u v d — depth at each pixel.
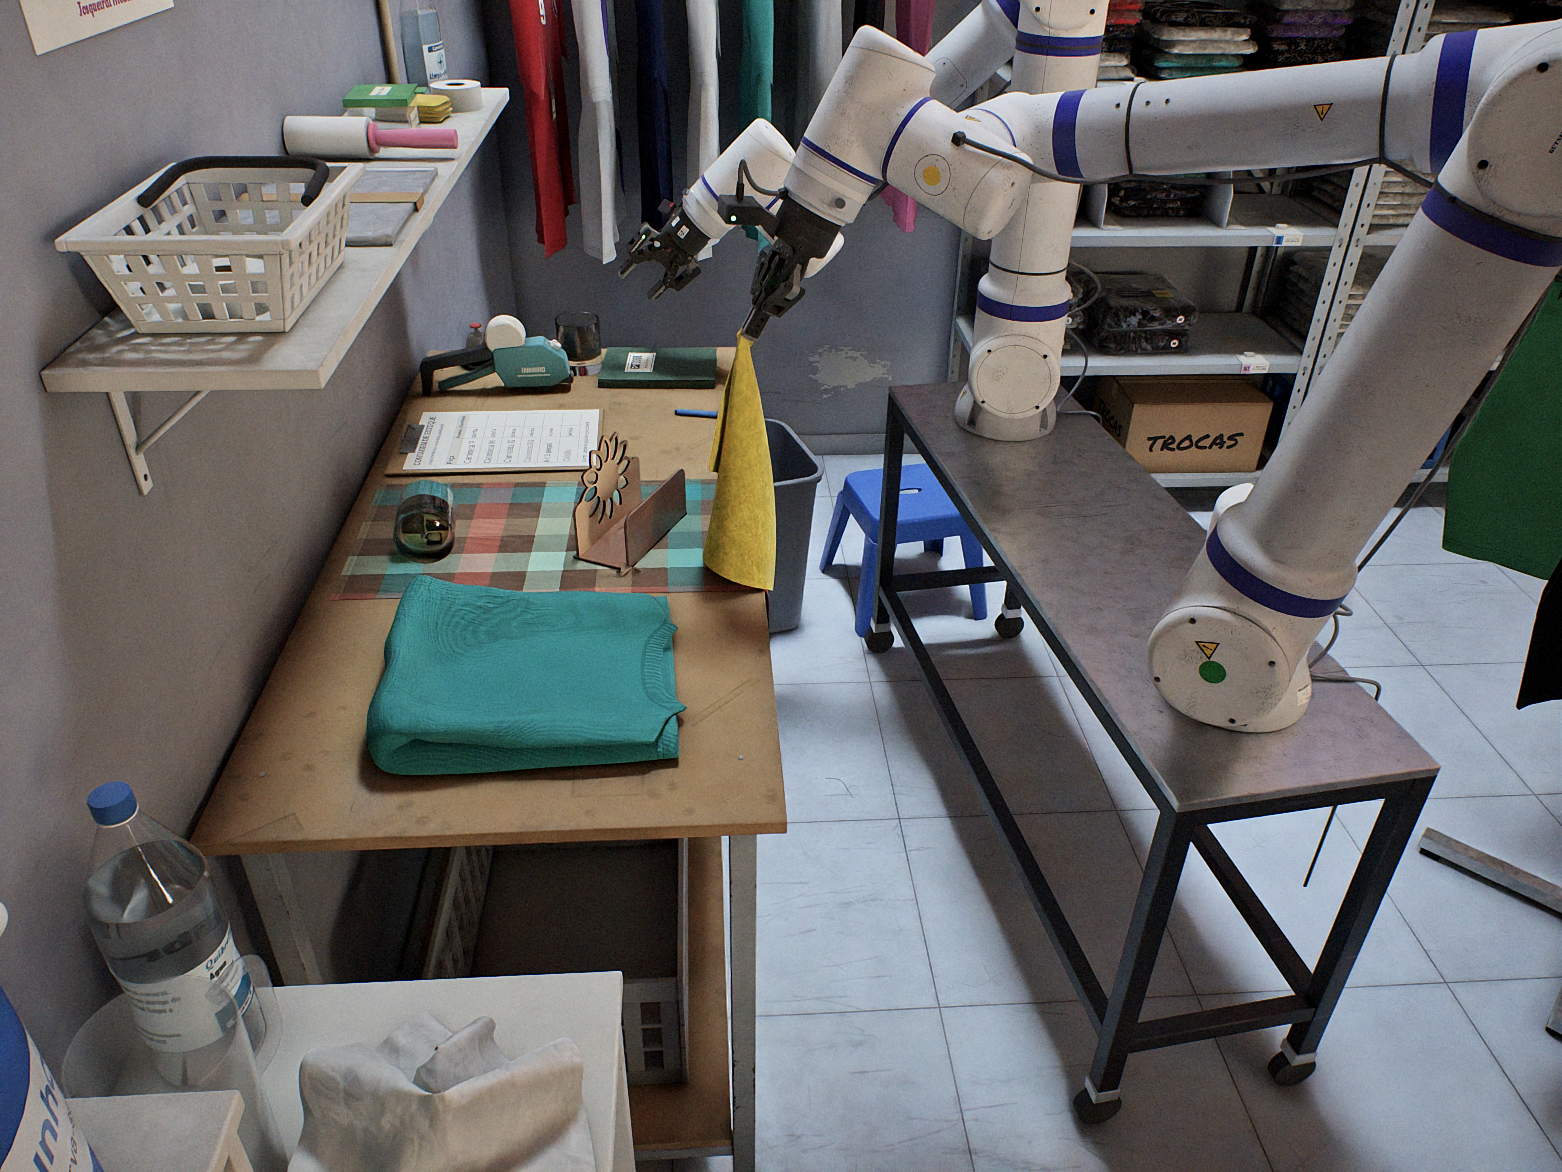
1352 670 2.789
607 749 1.252
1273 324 3.415
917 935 2.101
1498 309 1.030
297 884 1.479
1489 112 0.947
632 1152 1.260
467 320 2.648
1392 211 3.023
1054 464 2.162
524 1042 1.052
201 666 1.214
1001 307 1.953
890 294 3.424
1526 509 1.900
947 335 3.507
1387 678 2.764
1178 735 1.520
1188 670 1.328
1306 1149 1.771
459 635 1.396
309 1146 0.938
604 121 2.643
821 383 3.565
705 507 1.735
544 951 1.801
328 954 1.590
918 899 2.171
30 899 0.900
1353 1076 1.876
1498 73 1.005
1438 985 2.028
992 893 2.186
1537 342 1.795
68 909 0.953
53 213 0.956
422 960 1.794
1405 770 1.470
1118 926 2.125
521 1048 1.046
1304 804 1.466
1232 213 3.125
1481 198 0.988
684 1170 1.727
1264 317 3.463
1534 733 2.603
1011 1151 1.760
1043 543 1.922
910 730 2.577
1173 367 3.147
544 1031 1.061
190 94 1.222
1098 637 1.701
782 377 3.546
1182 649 1.320
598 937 1.825
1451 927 2.136
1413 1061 1.901
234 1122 0.707
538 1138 0.966
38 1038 0.907
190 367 0.941
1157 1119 1.808
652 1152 1.563
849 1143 1.767
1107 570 1.856
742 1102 1.509
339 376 1.701
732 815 1.198
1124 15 2.730
